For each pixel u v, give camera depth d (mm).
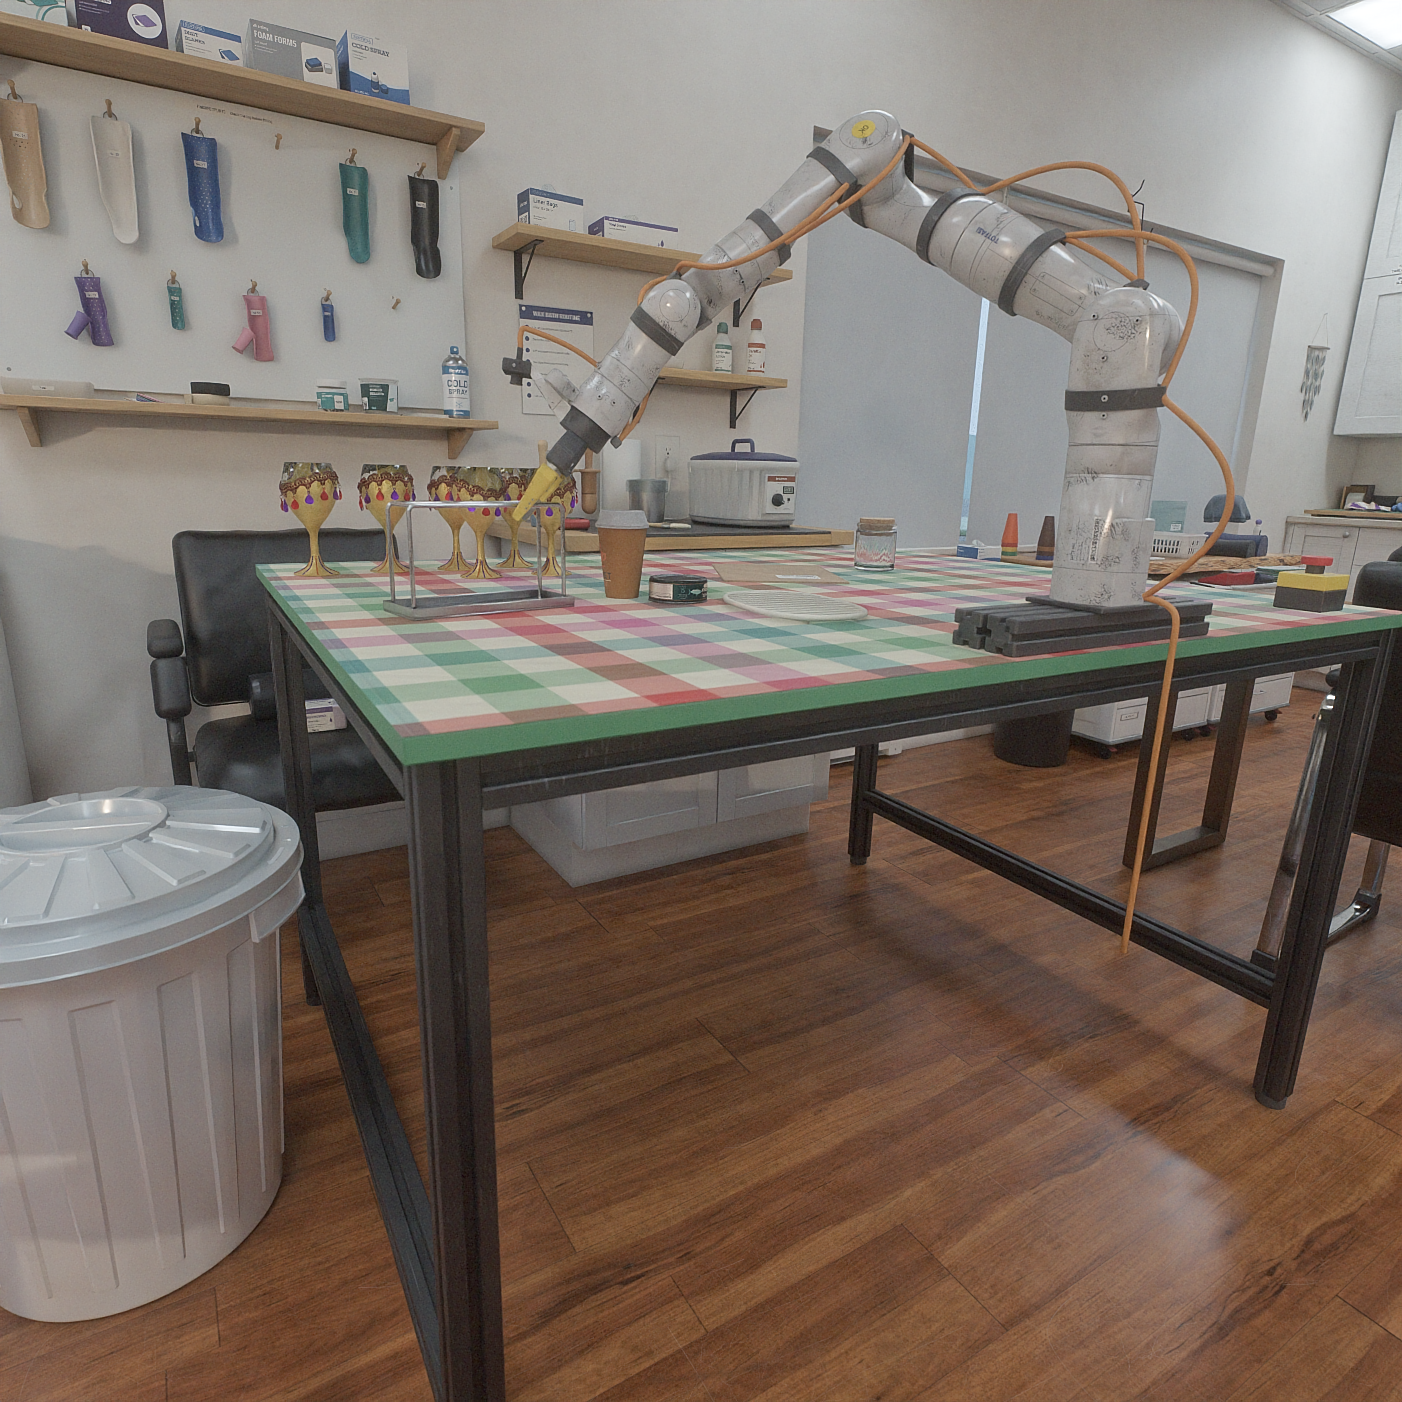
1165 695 963
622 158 2416
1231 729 2579
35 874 1015
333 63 1898
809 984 1880
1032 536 3782
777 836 2625
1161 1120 1504
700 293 1139
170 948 990
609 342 2514
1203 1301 1172
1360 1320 1151
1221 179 3773
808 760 2520
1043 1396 1045
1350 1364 1093
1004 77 3040
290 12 1958
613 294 2489
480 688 730
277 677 1586
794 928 2111
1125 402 919
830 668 840
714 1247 1235
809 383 3005
